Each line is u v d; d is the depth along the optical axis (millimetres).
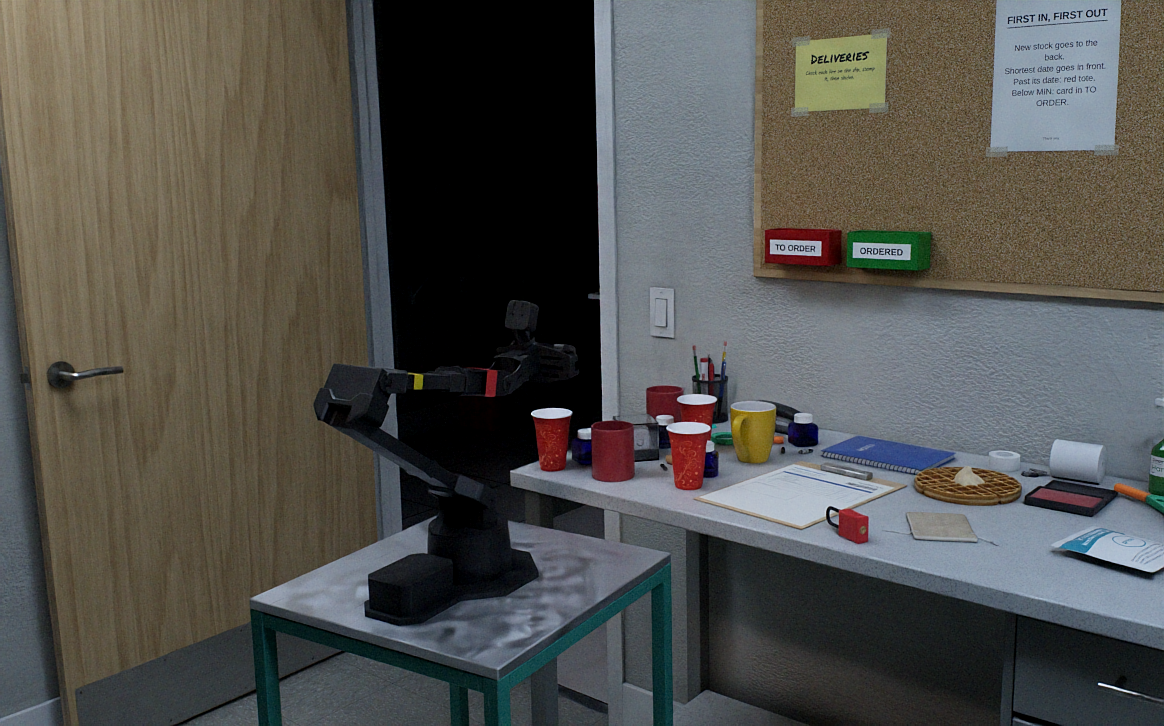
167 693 2965
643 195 2615
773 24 2311
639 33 2554
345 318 3292
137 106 2746
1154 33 1854
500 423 6101
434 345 6057
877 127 2196
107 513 2789
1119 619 1424
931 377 2217
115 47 2689
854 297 2299
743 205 2440
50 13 2562
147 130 2772
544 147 6580
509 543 1704
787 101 2316
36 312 2606
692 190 2522
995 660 2220
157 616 2922
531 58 6425
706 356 2565
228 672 3104
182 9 2812
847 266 2217
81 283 2682
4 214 2667
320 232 3195
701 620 2610
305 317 3183
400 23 5674
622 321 2714
